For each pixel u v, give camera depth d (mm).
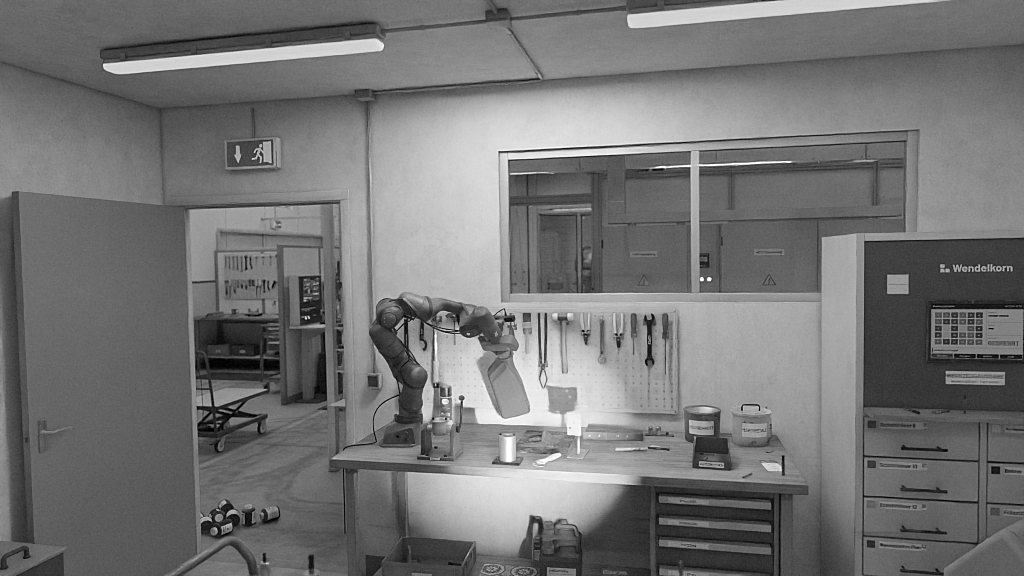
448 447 3216
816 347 3291
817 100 3242
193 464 4148
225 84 3513
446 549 3526
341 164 3799
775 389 3341
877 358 2683
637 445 3200
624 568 3433
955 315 2607
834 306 3023
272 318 10912
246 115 3916
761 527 2695
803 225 4460
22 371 3070
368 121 3727
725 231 4569
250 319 11001
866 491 2709
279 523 4670
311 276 8782
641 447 3165
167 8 2457
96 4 2408
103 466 3463
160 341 3840
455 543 3516
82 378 3345
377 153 3748
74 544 3298
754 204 5044
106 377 3483
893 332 2666
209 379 6299
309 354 8769
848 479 2810
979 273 2591
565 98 3506
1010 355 2572
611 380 3499
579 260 10669
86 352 3368
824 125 3240
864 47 3052
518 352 3602
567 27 2726
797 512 3343
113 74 3296
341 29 2644
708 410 3340
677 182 5160
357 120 3766
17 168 3145
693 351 3420
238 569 3979
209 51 2782
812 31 2822
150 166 3962
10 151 3112
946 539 2653
